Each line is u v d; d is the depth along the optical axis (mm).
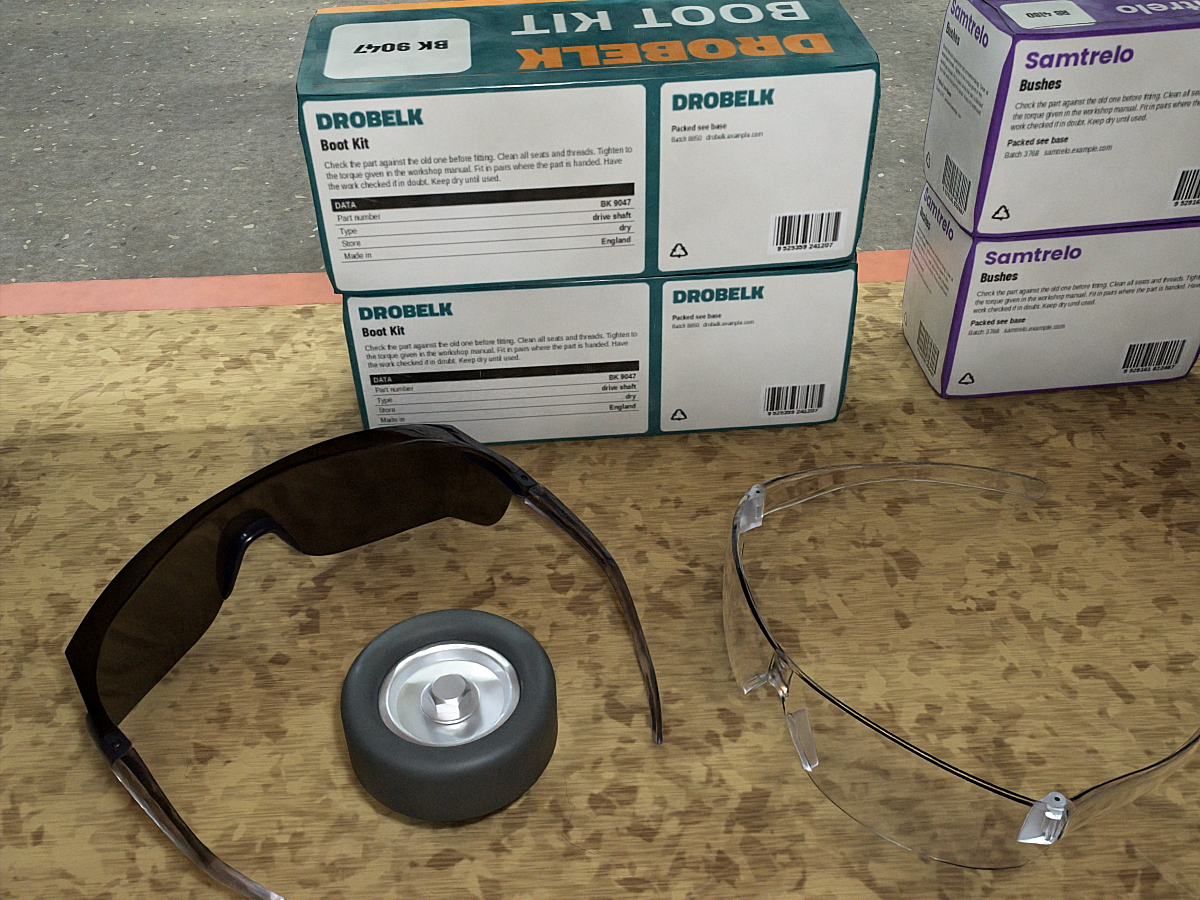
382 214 408
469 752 313
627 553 433
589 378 462
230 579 399
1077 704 378
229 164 988
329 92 381
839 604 413
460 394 463
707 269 435
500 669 343
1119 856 338
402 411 466
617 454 477
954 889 331
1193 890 330
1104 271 465
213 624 410
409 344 447
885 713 377
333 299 572
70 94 1102
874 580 421
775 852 340
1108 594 414
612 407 472
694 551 434
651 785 358
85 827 350
